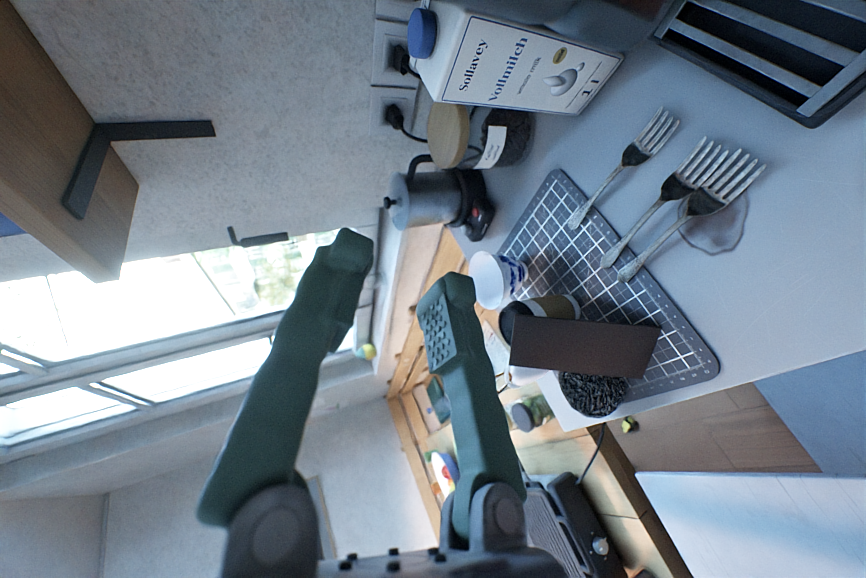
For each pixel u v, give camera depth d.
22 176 0.219
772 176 0.186
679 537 0.445
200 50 0.323
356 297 0.098
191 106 0.365
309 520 0.055
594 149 0.306
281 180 0.515
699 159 0.220
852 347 0.167
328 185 0.569
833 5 0.124
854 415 0.630
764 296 0.204
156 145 0.382
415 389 2.555
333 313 0.090
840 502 0.270
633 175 0.275
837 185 0.160
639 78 0.248
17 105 0.225
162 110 0.354
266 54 0.355
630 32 0.073
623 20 0.069
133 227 0.459
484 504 0.077
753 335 0.214
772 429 0.791
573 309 0.357
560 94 0.269
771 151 0.184
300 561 0.050
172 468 1.767
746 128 0.192
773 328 0.202
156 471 1.680
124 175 0.374
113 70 0.302
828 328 0.176
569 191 0.346
